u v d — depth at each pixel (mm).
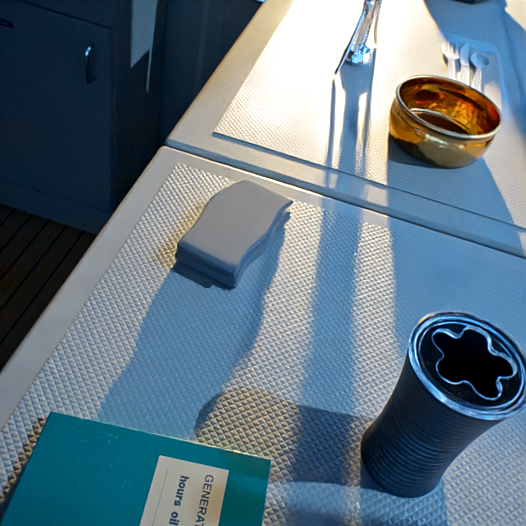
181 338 467
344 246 572
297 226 579
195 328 476
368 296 533
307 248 561
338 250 567
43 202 1798
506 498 424
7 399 410
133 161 1791
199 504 371
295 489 401
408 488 403
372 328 509
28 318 1590
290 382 458
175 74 1794
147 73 1673
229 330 481
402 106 673
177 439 398
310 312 508
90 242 1811
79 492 364
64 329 456
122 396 425
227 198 550
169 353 456
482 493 423
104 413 414
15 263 1707
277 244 557
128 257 514
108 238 527
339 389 461
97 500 363
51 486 363
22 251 1741
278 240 561
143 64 1621
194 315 485
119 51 1440
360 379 471
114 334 459
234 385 447
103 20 1348
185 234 510
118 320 468
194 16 1657
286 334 488
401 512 403
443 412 331
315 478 409
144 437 395
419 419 353
